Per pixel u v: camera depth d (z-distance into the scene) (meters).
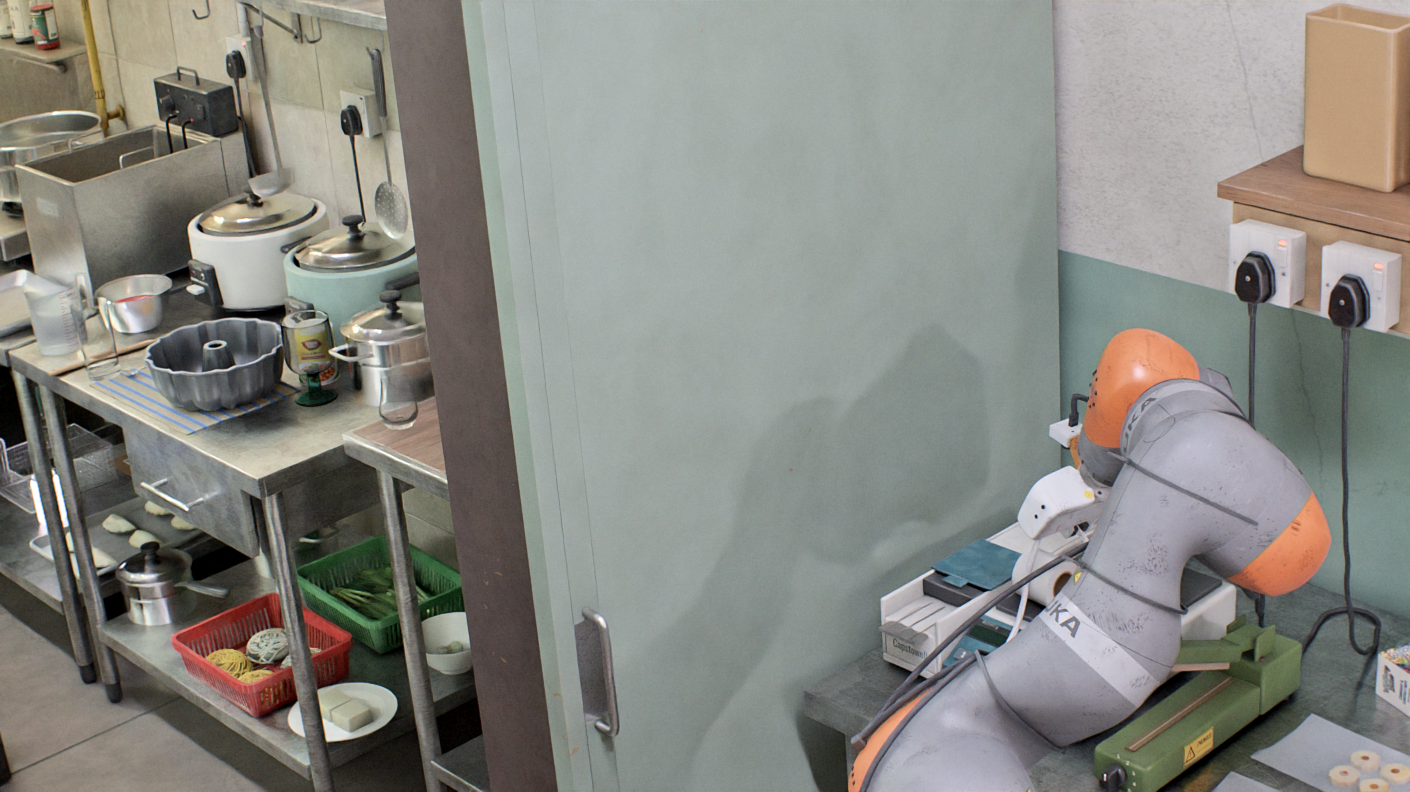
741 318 2.694
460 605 4.489
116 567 4.756
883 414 2.925
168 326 4.395
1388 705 2.714
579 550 2.601
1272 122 2.819
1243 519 2.099
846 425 2.879
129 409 4.007
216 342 4.007
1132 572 2.111
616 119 2.476
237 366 3.892
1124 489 2.135
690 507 2.714
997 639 2.814
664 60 2.503
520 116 2.380
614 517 2.628
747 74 2.599
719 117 2.585
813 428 2.835
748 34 2.584
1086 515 2.687
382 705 4.145
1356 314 2.465
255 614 4.553
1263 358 2.957
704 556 2.753
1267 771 2.606
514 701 2.829
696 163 2.578
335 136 4.522
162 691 4.680
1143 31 2.925
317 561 4.570
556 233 2.456
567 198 2.455
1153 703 2.770
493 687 2.857
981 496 3.120
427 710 3.955
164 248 4.613
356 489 3.941
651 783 2.790
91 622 4.565
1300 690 2.766
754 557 2.818
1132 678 2.118
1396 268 2.460
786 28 2.625
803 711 2.964
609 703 2.652
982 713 2.173
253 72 4.619
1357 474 2.901
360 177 4.501
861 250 2.815
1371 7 2.650
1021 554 2.947
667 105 2.524
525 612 2.736
